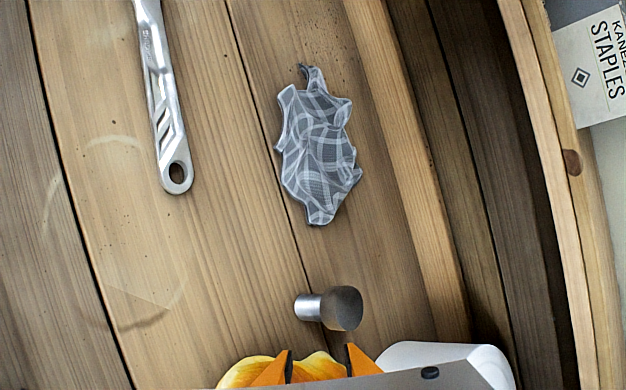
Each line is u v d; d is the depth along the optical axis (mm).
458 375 125
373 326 430
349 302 329
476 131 407
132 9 316
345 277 416
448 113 425
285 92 374
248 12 387
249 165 366
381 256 451
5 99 249
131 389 279
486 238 427
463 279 463
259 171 372
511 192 394
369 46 458
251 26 387
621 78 227
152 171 312
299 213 392
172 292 309
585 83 246
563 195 248
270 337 355
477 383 117
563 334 382
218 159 349
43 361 244
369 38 455
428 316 487
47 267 256
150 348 292
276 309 363
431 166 445
